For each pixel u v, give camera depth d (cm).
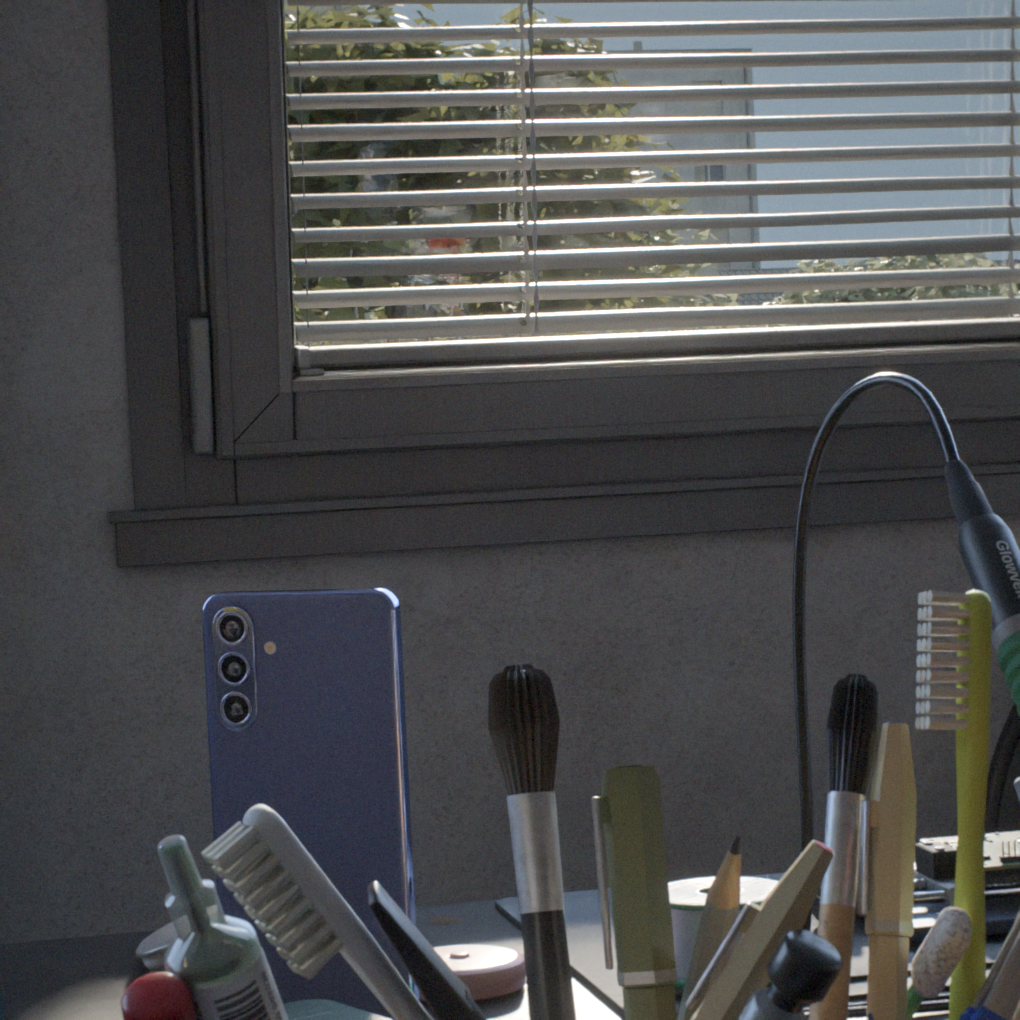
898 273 175.9
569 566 172.2
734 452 174.5
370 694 90.4
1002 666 67.7
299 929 48.9
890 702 177.5
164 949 101.3
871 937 57.8
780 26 170.8
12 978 103.1
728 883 54.2
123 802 166.1
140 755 166.3
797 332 173.5
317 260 167.1
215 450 165.1
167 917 167.0
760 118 172.2
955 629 58.0
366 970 49.7
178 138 165.6
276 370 164.9
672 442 173.5
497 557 171.1
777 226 172.1
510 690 56.6
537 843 56.1
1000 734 170.6
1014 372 176.3
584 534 171.1
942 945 56.4
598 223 170.1
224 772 92.4
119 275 165.1
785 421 172.8
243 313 163.9
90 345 164.8
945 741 178.5
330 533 167.4
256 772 92.0
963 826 57.8
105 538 165.4
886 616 177.3
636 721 173.6
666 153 171.1
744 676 175.2
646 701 173.7
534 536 170.4
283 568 168.0
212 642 92.3
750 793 175.5
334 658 90.8
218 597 92.2
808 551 175.9
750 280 173.3
